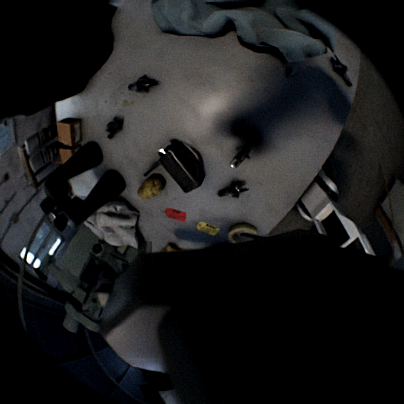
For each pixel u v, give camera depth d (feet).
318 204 1.296
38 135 0.631
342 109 0.481
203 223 1.568
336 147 2.387
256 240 0.187
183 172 0.966
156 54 0.548
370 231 3.528
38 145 0.696
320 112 0.591
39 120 2.190
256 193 1.174
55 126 0.853
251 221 1.403
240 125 0.844
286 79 0.535
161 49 0.518
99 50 0.355
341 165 2.616
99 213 1.578
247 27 0.251
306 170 0.914
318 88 0.478
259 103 0.710
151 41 0.456
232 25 0.324
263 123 0.794
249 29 0.263
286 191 1.087
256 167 1.021
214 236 1.691
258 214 1.323
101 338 6.451
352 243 2.687
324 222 1.274
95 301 3.124
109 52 0.454
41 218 3.778
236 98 0.725
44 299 2.462
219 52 0.514
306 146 0.796
